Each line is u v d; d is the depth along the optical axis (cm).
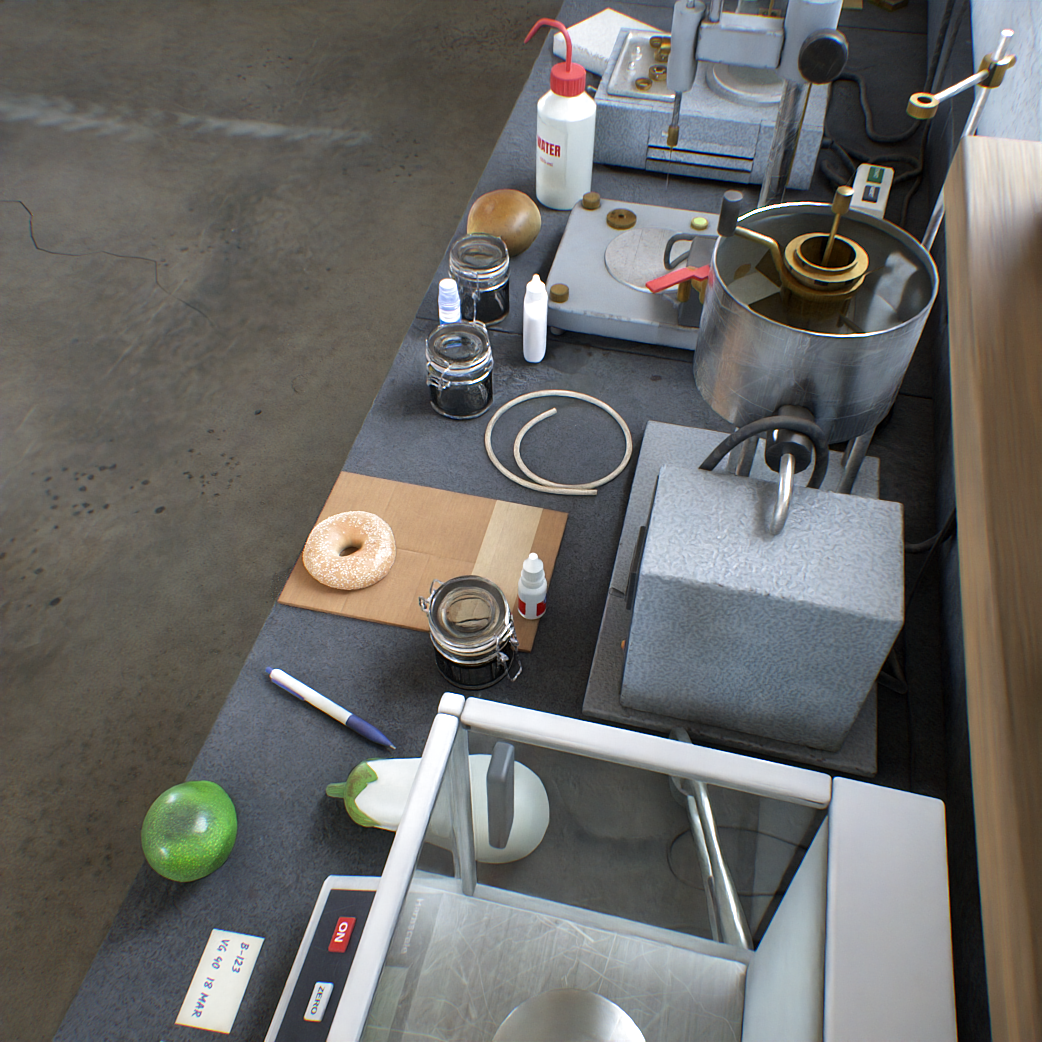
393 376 112.4
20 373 239.0
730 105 133.3
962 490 30.4
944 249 120.6
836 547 71.7
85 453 223.3
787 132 103.8
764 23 97.8
